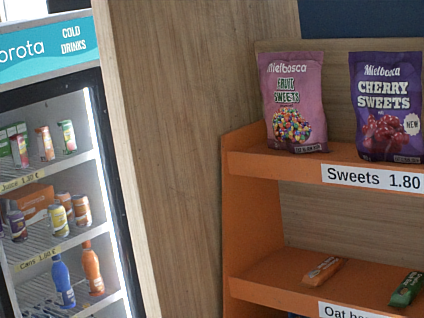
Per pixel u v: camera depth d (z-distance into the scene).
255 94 1.239
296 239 1.294
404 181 0.950
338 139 1.165
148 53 1.031
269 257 1.273
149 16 1.025
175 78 1.080
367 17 1.066
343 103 1.136
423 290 1.059
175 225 1.108
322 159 1.036
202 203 1.154
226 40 1.166
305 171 1.062
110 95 1.016
